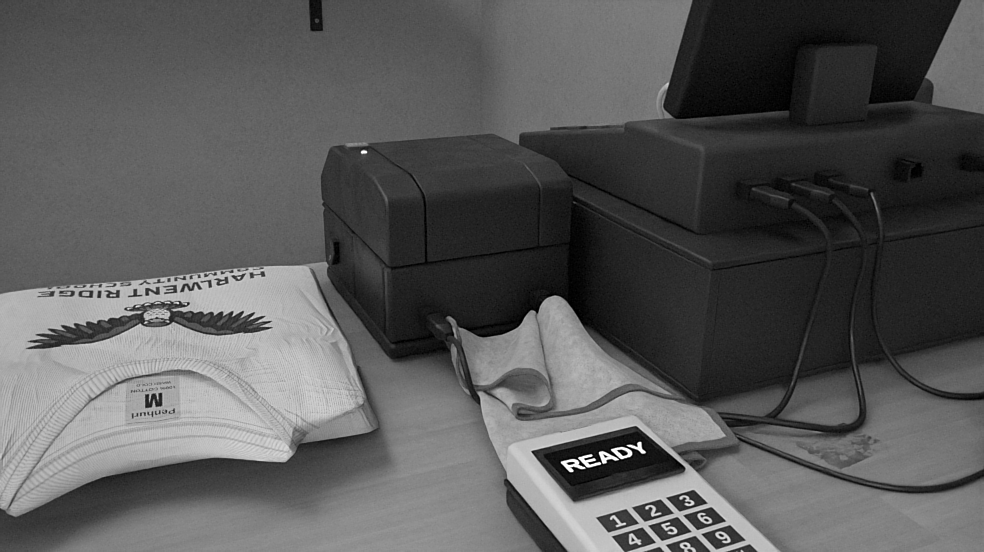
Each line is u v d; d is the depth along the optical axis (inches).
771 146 23.87
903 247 24.44
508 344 25.45
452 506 18.93
